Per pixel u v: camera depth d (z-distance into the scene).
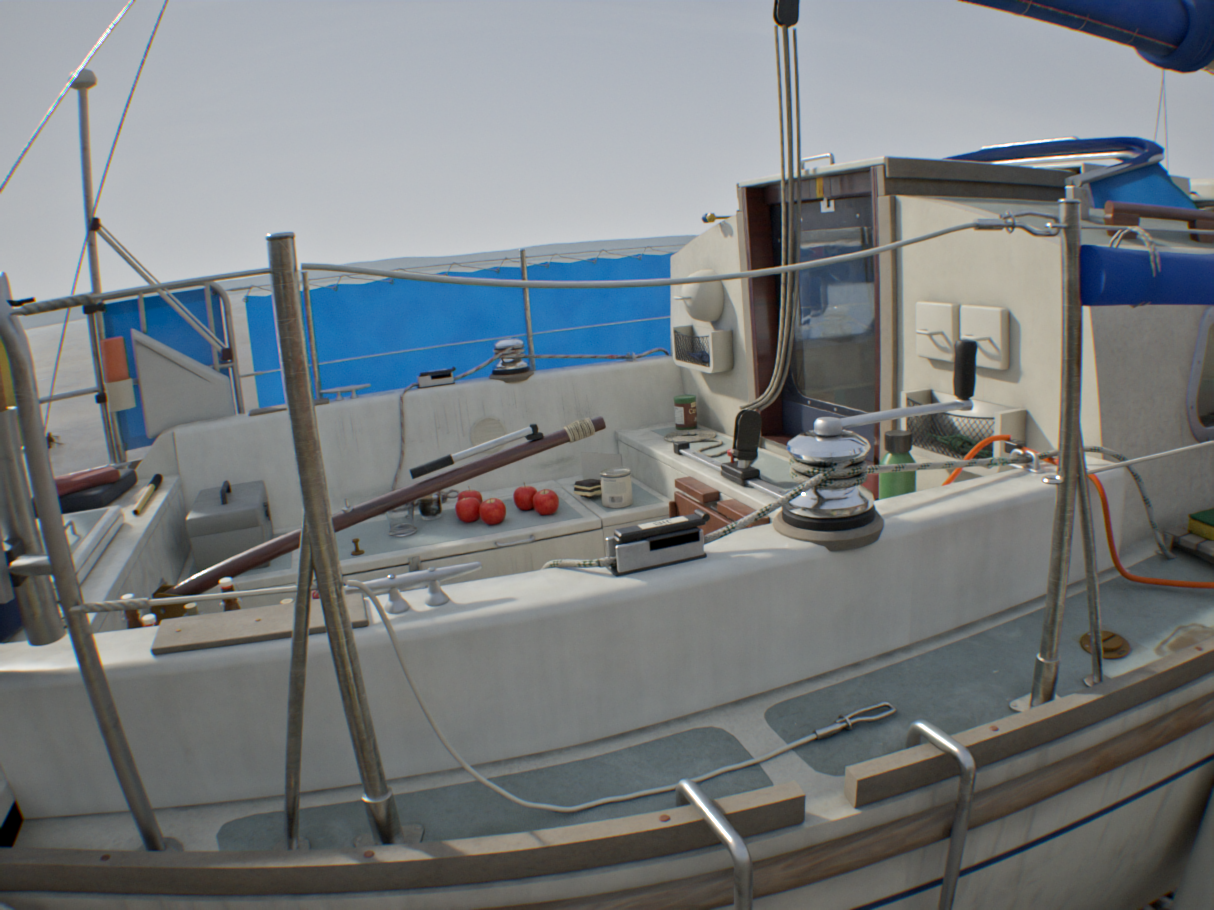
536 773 0.936
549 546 2.331
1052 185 1.921
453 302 2.963
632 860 0.791
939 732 0.857
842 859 0.815
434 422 2.672
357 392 2.843
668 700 1.021
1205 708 0.944
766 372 2.437
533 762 0.957
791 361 2.394
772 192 2.287
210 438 2.381
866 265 1.987
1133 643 1.071
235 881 0.723
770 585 1.040
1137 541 1.373
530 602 0.949
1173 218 1.537
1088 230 1.497
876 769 0.841
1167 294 0.848
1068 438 0.872
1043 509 1.204
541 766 0.949
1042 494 1.201
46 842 0.769
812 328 2.263
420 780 0.926
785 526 1.104
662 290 3.362
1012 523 1.183
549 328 3.166
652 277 3.326
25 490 0.716
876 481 1.846
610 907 0.771
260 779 0.882
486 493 2.706
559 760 0.959
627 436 2.788
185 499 2.346
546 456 2.805
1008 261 1.463
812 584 1.064
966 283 1.584
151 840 0.757
